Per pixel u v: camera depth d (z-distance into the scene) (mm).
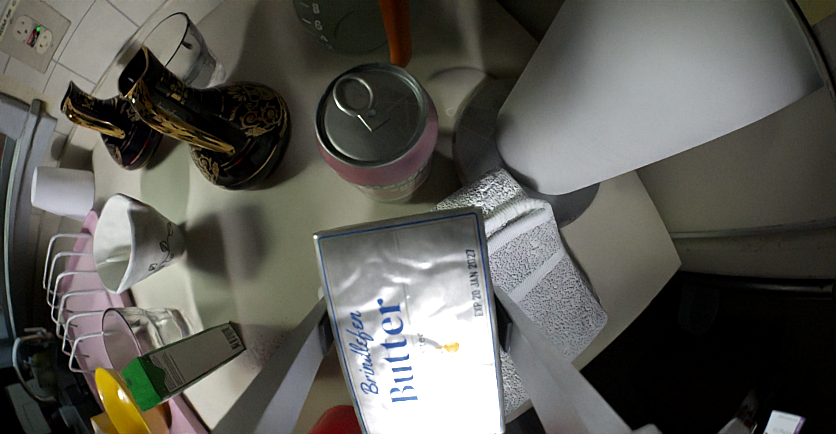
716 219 185
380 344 96
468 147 228
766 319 504
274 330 230
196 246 238
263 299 233
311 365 82
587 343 189
